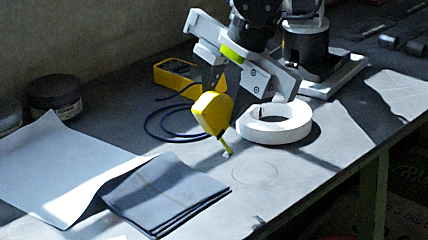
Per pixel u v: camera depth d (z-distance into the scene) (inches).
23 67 54.05
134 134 49.72
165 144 48.26
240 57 37.29
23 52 53.73
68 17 55.93
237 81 56.88
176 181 43.52
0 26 51.76
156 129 50.24
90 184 43.49
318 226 81.56
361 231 53.45
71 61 57.19
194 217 40.55
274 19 37.25
